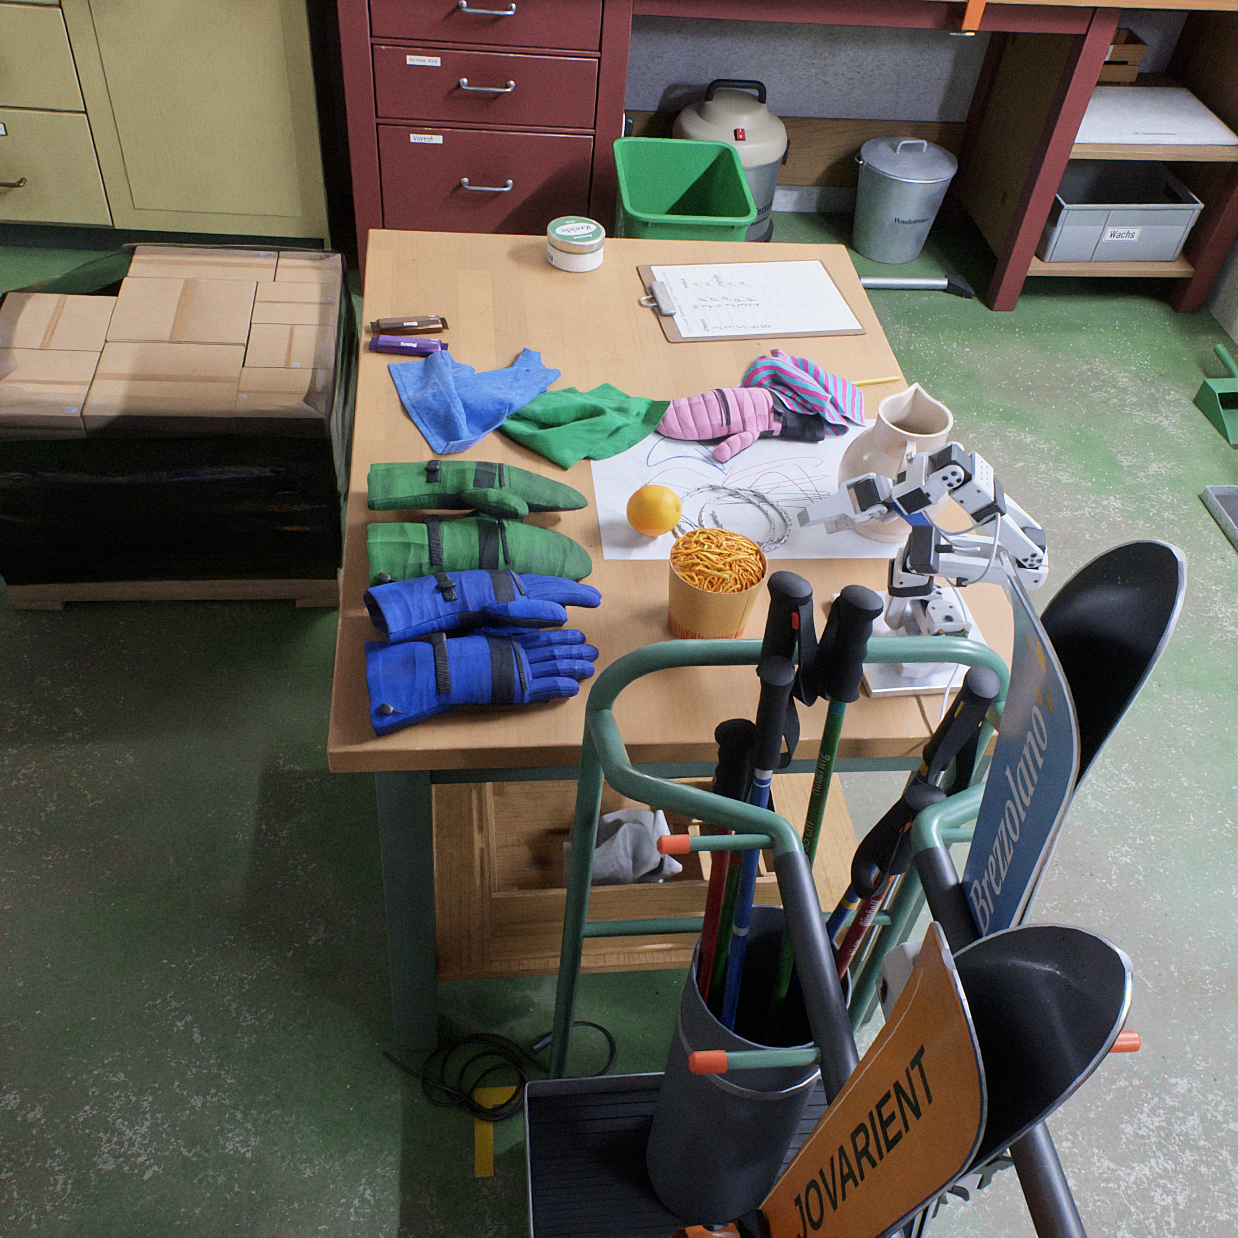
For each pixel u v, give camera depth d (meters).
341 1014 1.866
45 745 2.175
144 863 2.024
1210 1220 1.768
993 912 0.903
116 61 2.955
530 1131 1.623
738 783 1.115
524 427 1.670
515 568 1.434
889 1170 0.729
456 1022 1.872
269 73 3.002
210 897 1.989
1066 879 2.157
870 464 1.504
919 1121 0.701
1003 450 3.062
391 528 1.442
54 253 3.316
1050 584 2.715
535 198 3.167
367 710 1.305
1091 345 3.453
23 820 2.064
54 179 3.136
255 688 2.307
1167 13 3.594
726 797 1.014
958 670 1.372
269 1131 1.739
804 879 0.958
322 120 3.203
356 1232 1.656
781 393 1.726
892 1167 0.726
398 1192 1.695
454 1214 1.681
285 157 3.145
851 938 1.211
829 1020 0.876
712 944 1.277
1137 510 2.931
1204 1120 1.871
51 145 3.078
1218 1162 1.828
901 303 3.536
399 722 1.269
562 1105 1.648
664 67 3.539
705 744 1.318
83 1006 1.846
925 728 1.355
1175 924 2.112
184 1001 1.863
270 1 2.894
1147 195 3.688
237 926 1.956
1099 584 0.732
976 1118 0.622
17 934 1.920
